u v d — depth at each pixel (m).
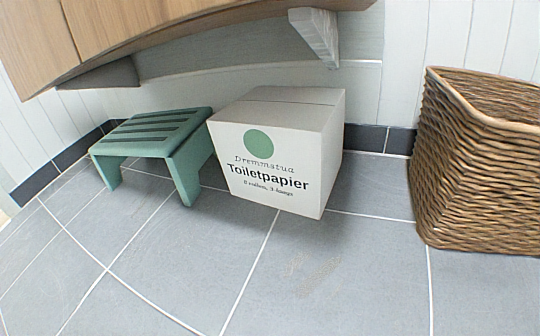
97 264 0.366
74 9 0.132
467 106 0.183
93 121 0.869
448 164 0.237
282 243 0.377
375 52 0.401
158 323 0.270
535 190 0.162
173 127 0.484
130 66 0.652
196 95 0.651
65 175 0.726
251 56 0.512
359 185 0.464
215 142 0.408
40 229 0.466
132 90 0.749
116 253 0.389
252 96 0.453
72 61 0.179
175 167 0.429
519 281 0.201
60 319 0.255
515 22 0.225
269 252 0.365
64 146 0.744
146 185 0.579
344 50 0.424
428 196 0.300
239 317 0.276
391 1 0.321
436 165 0.281
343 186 0.470
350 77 0.454
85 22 0.138
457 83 0.327
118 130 0.558
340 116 0.411
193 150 0.488
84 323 0.257
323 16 0.222
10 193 0.521
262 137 0.343
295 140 0.315
